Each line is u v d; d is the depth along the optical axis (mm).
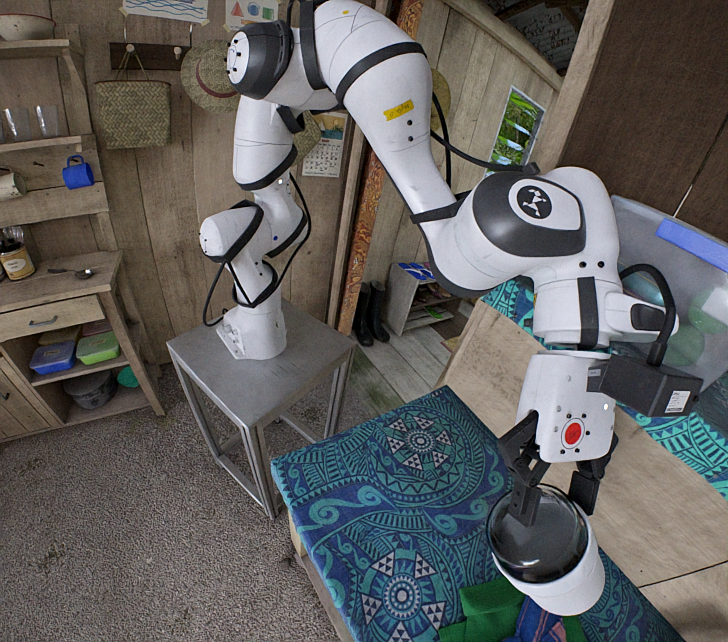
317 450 526
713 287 265
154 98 769
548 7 1019
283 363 732
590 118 501
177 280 1361
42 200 742
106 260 958
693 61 291
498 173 215
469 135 1734
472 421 641
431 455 553
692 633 238
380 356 2031
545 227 193
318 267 1814
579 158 555
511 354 547
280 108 379
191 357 686
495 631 292
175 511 987
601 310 199
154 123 818
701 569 248
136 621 635
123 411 1184
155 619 660
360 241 1589
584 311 204
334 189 1528
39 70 556
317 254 1748
